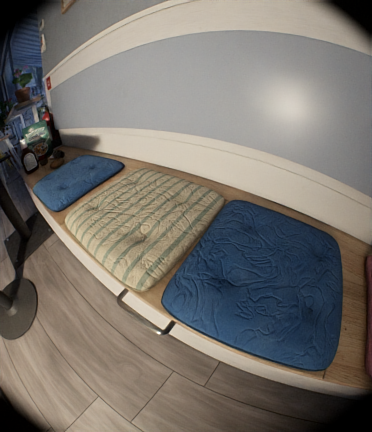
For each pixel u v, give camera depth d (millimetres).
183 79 432
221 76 375
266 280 292
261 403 350
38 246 919
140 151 752
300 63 245
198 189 518
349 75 189
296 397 333
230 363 425
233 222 412
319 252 343
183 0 261
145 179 571
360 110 218
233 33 275
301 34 212
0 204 704
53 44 596
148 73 469
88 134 898
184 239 387
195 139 575
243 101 390
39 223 1086
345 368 149
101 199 490
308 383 241
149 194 499
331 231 436
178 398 399
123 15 364
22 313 542
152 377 465
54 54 657
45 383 336
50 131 1101
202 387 435
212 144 553
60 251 916
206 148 575
